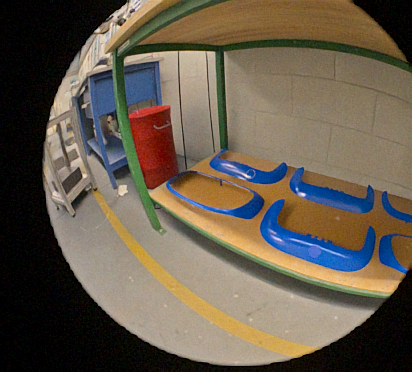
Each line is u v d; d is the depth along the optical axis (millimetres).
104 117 1748
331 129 830
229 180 859
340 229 544
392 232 465
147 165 1056
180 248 739
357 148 782
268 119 1012
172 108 1436
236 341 363
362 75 612
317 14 296
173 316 435
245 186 812
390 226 494
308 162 982
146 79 1172
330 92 751
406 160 615
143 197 723
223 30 539
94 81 792
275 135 1031
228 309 486
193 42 700
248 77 960
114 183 1122
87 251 604
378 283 311
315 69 740
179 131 1503
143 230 818
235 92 1051
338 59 647
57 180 669
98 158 1690
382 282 307
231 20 418
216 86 1004
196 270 640
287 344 332
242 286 577
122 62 468
